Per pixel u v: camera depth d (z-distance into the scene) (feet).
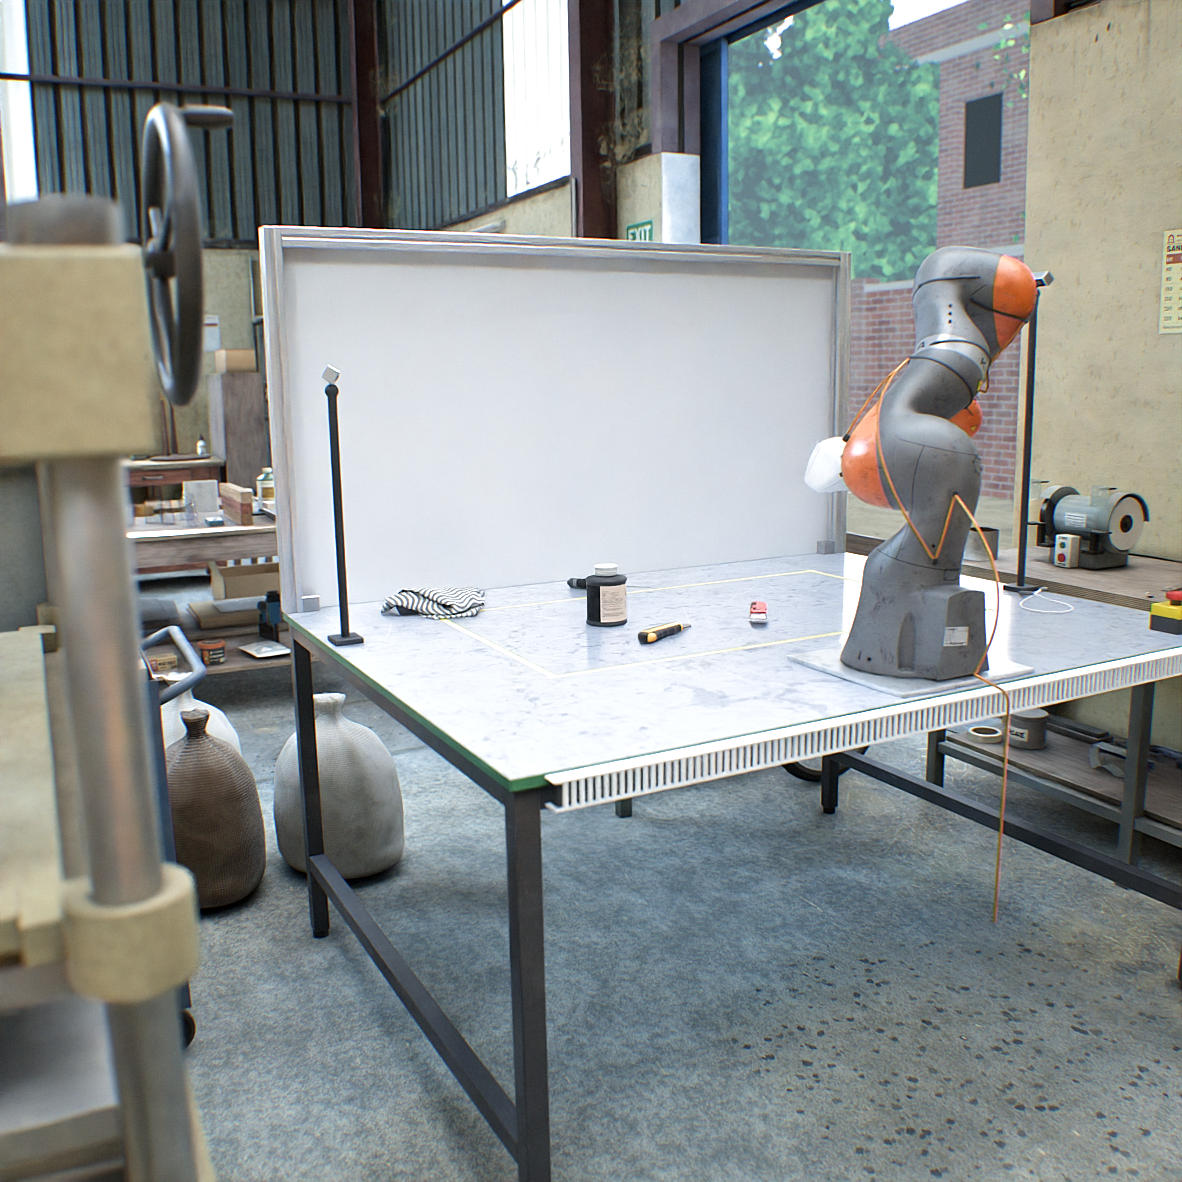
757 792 12.134
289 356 8.399
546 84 23.079
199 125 3.908
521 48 23.983
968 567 10.916
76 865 2.984
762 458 10.584
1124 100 10.910
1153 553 11.189
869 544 14.247
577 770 5.112
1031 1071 7.128
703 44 18.613
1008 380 38.540
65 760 3.831
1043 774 10.520
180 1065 2.509
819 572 9.988
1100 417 11.596
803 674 6.632
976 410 7.924
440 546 9.206
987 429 39.630
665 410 10.007
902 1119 6.703
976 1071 7.152
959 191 54.605
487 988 8.295
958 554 6.434
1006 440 38.901
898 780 10.496
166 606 17.708
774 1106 6.865
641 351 9.801
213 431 25.809
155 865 2.410
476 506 9.301
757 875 10.115
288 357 8.397
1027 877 9.929
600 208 20.394
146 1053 2.435
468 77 26.779
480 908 9.569
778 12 17.292
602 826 11.291
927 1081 7.067
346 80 32.215
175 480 24.138
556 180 23.053
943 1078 7.092
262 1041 7.626
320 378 8.534
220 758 9.533
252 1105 6.929
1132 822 9.507
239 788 9.498
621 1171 6.312
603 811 11.682
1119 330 11.276
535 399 9.400
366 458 8.801
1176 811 9.473
